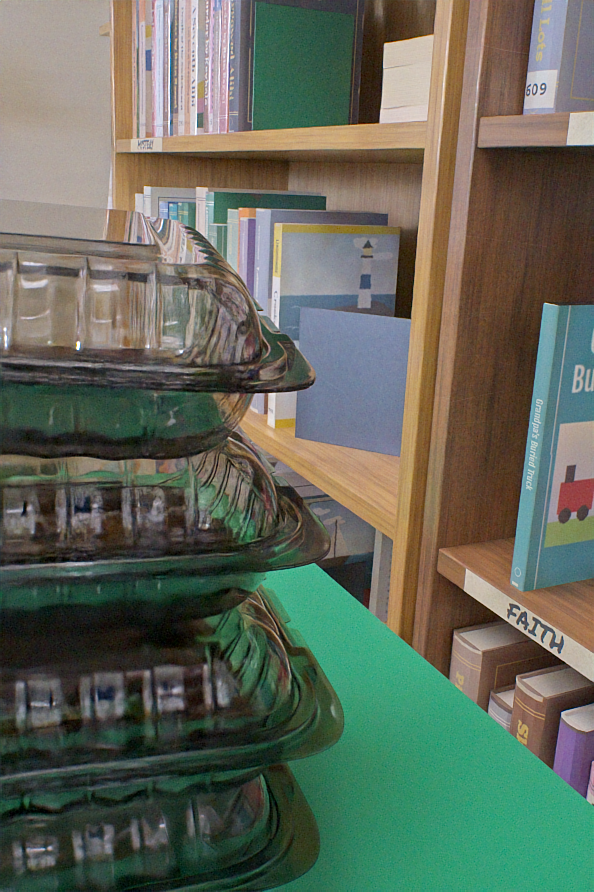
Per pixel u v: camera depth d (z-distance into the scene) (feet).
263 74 3.244
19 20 7.056
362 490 2.570
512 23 1.882
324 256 3.062
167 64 3.898
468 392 2.098
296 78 3.300
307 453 2.890
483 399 2.122
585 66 1.856
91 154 7.562
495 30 1.870
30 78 7.203
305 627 1.980
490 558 2.142
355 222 3.280
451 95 2.010
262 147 2.920
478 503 2.204
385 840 1.352
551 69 1.840
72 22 7.223
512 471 2.223
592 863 1.325
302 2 3.245
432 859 1.318
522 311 2.101
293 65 3.282
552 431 1.880
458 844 1.351
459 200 1.980
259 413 3.345
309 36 3.278
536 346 2.148
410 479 2.259
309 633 1.955
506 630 2.301
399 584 2.349
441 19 1.984
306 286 3.064
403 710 1.687
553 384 1.846
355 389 2.910
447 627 2.273
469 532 2.218
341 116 3.416
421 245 2.127
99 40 7.346
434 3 3.614
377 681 1.780
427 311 2.140
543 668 2.277
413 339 2.192
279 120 3.316
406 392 2.241
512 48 1.898
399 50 2.445
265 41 3.214
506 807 1.436
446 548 2.189
